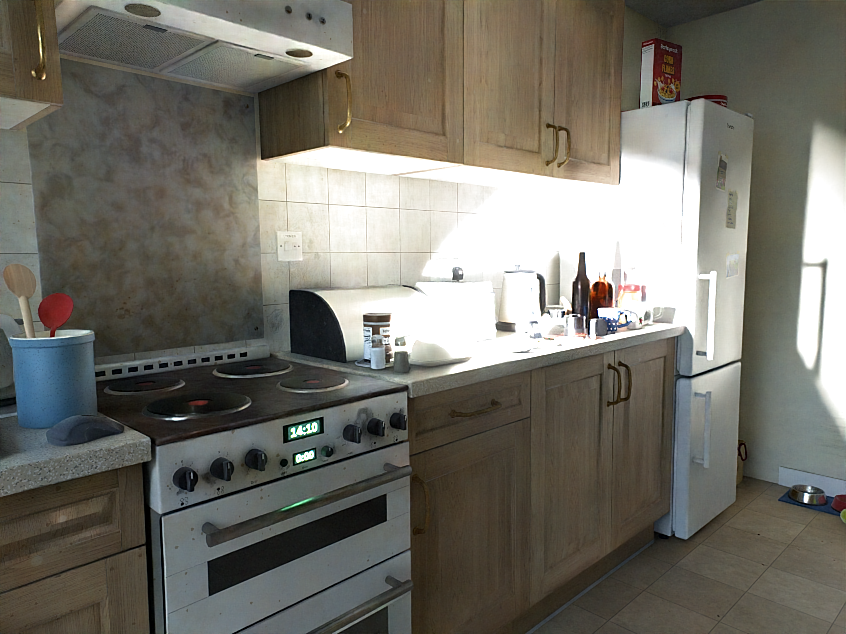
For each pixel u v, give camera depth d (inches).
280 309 71.74
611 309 88.69
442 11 69.67
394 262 83.78
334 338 64.26
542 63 83.14
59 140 54.88
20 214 53.37
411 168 75.91
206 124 63.94
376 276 81.69
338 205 76.53
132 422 42.77
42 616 36.24
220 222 65.69
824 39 114.83
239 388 53.18
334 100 59.84
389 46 64.27
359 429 48.64
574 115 89.48
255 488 43.80
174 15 45.76
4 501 34.46
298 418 46.13
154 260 61.18
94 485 37.58
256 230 68.71
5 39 41.56
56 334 44.13
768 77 121.46
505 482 67.19
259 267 69.28
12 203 52.93
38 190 54.02
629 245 100.30
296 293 68.81
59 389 40.66
